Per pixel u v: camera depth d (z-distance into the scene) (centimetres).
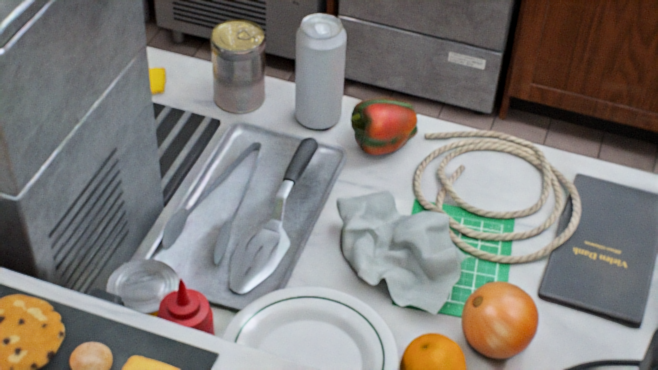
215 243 119.9
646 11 247.2
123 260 119.7
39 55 89.6
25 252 97.9
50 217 99.5
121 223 116.4
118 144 110.1
